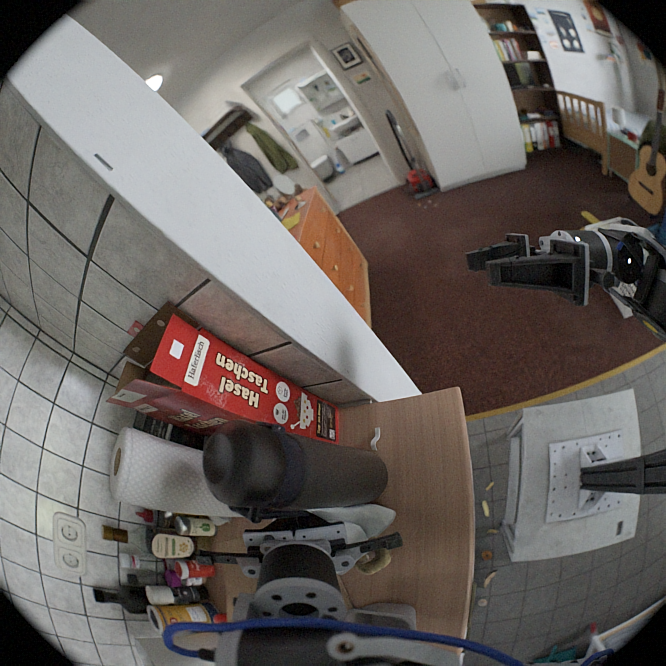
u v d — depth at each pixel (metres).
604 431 0.350
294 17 0.806
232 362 0.228
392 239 1.987
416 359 1.322
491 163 1.597
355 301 1.474
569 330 0.882
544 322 0.988
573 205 1.113
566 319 0.913
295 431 0.275
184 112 1.537
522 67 0.807
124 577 0.189
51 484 0.167
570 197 1.151
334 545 0.148
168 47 0.494
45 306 0.179
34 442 0.168
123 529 0.248
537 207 1.309
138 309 0.191
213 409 0.203
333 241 1.435
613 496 0.237
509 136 1.316
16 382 0.162
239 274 0.180
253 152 2.120
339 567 0.128
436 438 0.280
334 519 0.244
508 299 1.171
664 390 0.383
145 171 0.108
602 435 0.345
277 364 0.273
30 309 0.183
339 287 1.317
